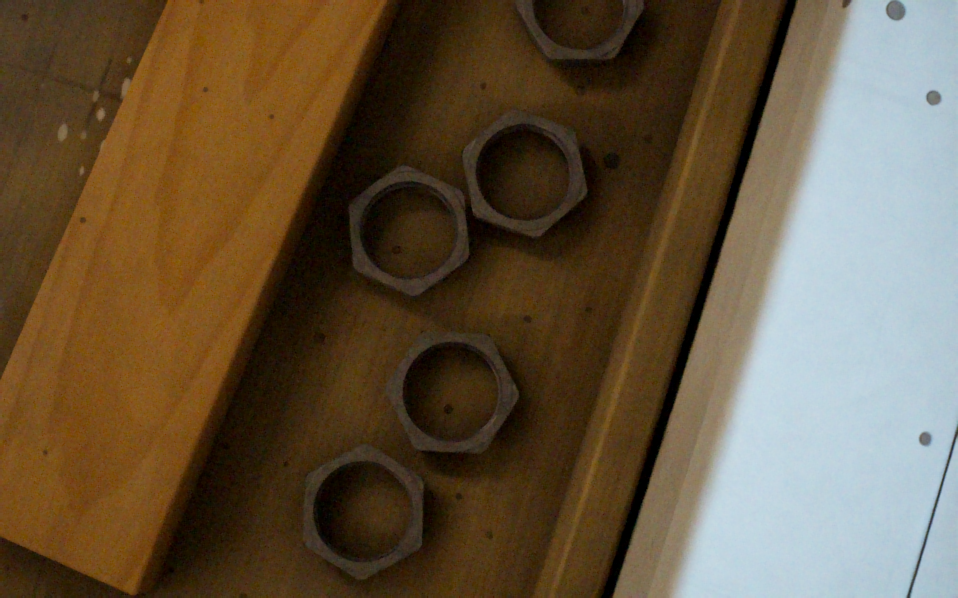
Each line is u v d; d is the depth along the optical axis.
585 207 0.671
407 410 0.647
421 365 0.663
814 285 0.212
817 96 0.218
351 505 0.656
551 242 0.670
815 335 0.211
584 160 0.674
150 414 0.623
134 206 0.634
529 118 0.662
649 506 0.548
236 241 0.632
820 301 0.212
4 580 0.652
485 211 0.657
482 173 0.674
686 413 0.531
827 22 0.229
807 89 0.228
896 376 0.210
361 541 0.654
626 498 0.567
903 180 0.214
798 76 0.520
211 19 0.644
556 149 0.675
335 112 0.639
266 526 0.655
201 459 0.642
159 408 0.623
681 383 0.574
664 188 0.656
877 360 0.211
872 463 0.209
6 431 0.623
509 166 0.674
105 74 0.680
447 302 0.667
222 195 0.634
